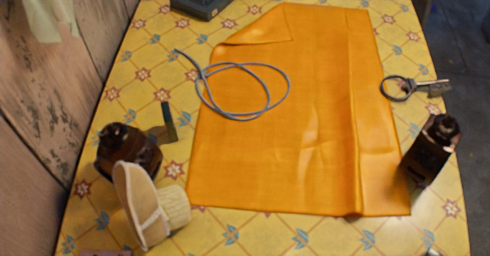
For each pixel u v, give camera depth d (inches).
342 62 25.13
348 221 19.60
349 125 22.06
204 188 21.03
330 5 29.52
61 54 20.64
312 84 24.82
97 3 24.65
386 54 26.31
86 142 23.04
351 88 23.34
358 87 24.62
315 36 27.37
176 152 22.42
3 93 15.42
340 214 19.66
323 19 28.37
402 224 19.26
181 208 18.43
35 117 18.40
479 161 53.87
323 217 19.82
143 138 19.26
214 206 20.41
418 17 64.41
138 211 16.77
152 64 26.50
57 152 20.90
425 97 24.02
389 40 27.14
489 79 63.55
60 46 20.42
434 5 73.70
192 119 23.70
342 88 23.92
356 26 27.99
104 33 26.43
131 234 19.62
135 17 29.63
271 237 19.34
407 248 18.46
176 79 25.59
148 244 18.11
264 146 22.41
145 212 17.10
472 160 54.08
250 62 25.90
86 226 19.88
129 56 27.09
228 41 26.66
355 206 19.16
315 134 22.72
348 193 19.96
